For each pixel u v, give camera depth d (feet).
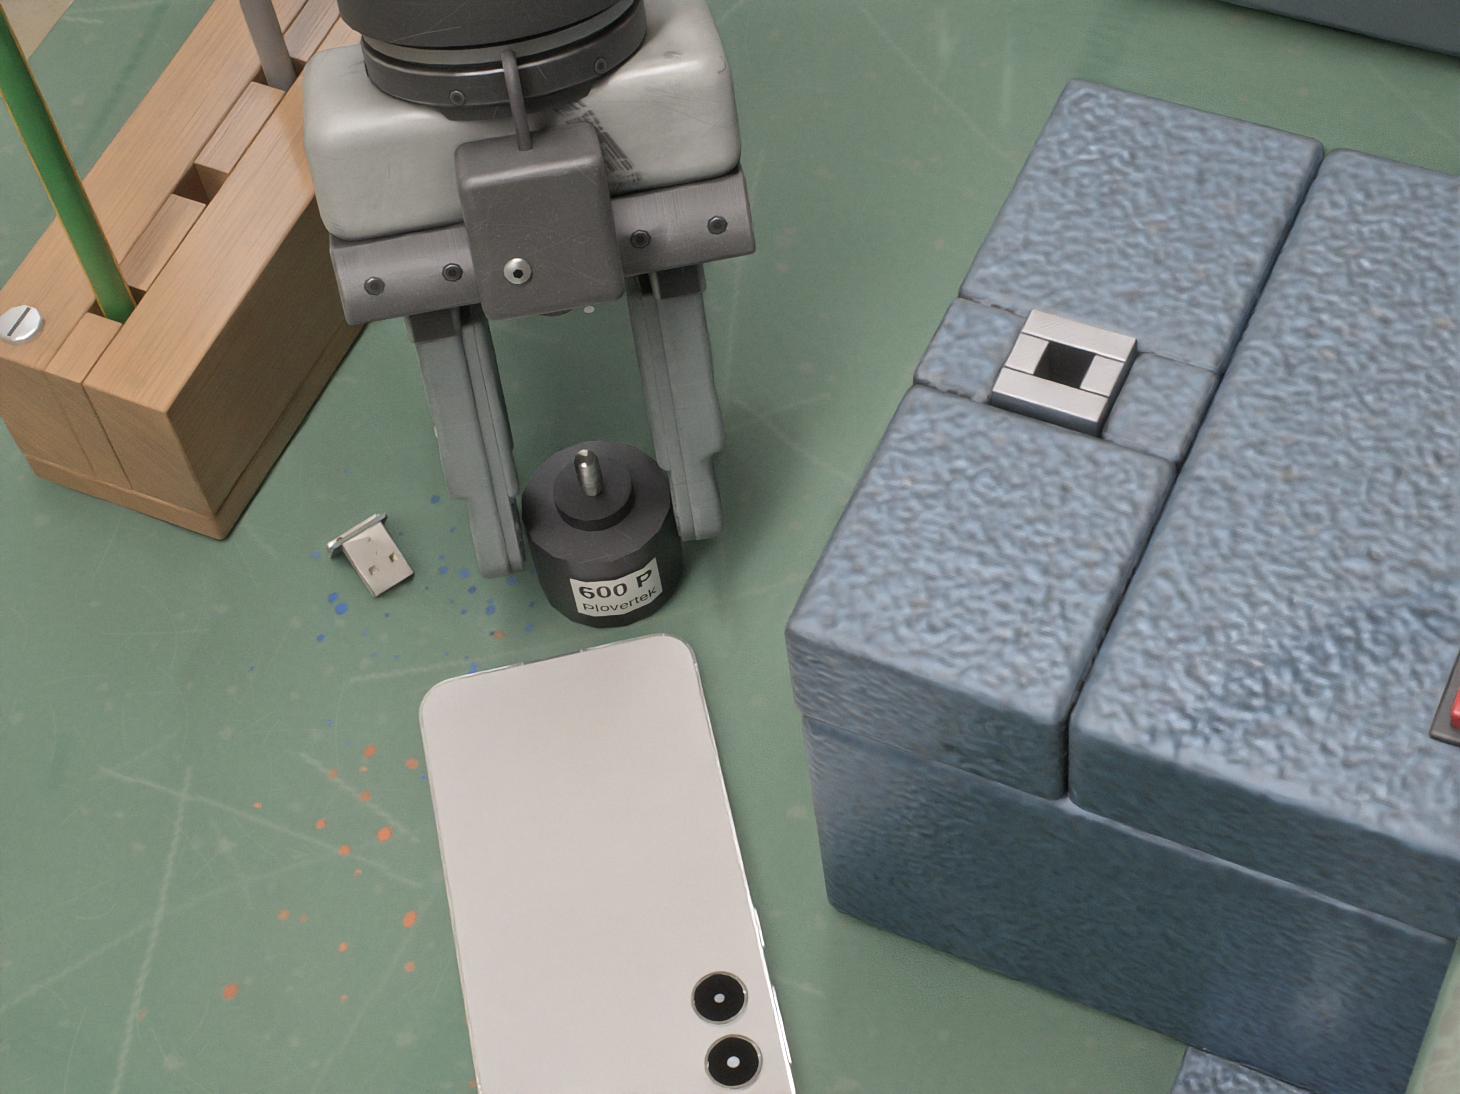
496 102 1.988
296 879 2.244
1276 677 1.773
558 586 2.309
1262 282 1.957
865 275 2.532
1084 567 1.832
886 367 2.472
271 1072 2.153
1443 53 2.584
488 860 2.207
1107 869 1.904
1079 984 2.077
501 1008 2.136
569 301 2.024
